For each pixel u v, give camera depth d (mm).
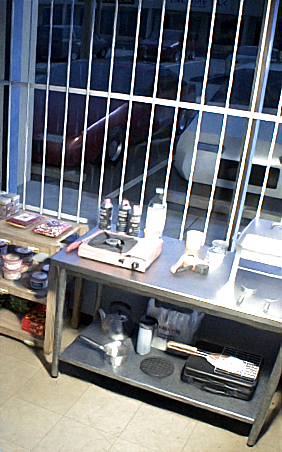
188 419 2688
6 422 2634
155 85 2785
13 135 3439
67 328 3487
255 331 2934
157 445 2508
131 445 2506
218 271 2586
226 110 2644
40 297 3076
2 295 3487
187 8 2562
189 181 2875
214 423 2658
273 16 2401
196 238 2790
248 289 2371
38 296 3081
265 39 2456
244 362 2700
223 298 2336
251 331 2947
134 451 2468
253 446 2496
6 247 3388
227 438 2552
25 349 3248
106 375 2784
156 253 2669
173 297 2392
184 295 2360
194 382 2661
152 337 2882
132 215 2876
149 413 2731
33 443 2502
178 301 2434
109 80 2905
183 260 2614
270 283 2480
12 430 2581
